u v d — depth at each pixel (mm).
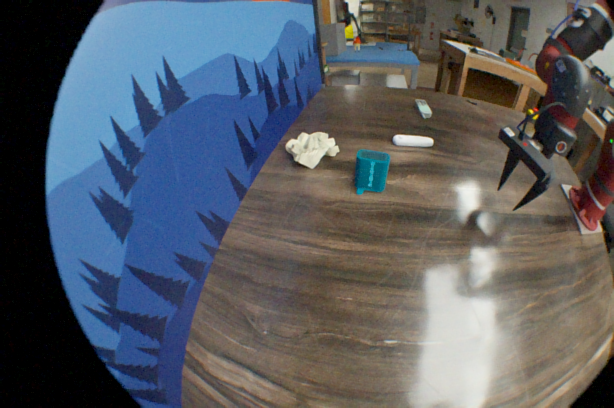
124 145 129
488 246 347
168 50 159
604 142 206
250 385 169
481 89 1550
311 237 391
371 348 240
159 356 103
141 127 157
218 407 101
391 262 348
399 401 162
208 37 235
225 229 395
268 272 336
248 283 317
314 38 743
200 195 314
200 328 230
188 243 276
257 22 359
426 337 244
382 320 274
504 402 92
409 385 184
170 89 197
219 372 171
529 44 1811
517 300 250
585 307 148
